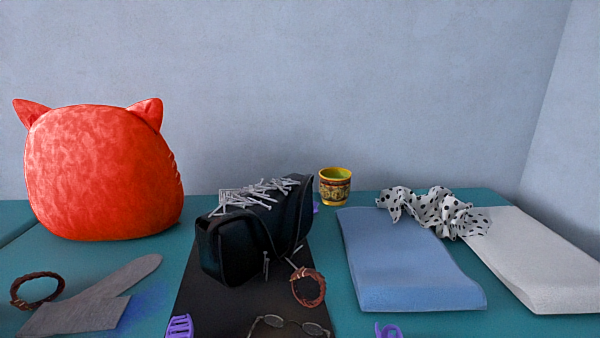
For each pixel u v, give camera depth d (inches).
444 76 34.52
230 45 31.81
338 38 32.28
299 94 34.16
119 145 23.74
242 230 20.30
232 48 31.93
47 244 26.31
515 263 22.83
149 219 25.85
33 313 19.40
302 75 33.42
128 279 22.06
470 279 20.68
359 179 38.60
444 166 38.74
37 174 23.62
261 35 31.66
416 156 37.96
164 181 26.01
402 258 23.43
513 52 34.06
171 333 16.68
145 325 18.58
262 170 37.24
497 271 22.87
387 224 28.05
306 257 24.57
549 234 26.38
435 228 28.90
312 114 35.10
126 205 24.63
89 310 19.17
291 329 18.20
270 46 32.11
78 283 21.91
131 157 24.07
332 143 36.57
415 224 27.84
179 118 34.23
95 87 32.42
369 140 36.75
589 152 31.01
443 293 19.43
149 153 24.88
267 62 32.68
